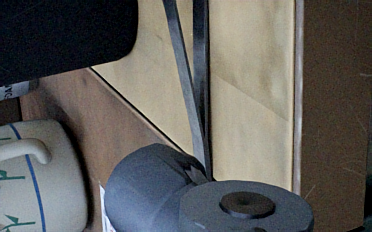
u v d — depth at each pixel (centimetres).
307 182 26.7
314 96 25.4
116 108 42.1
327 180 27.1
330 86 25.6
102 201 48.5
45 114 57.2
